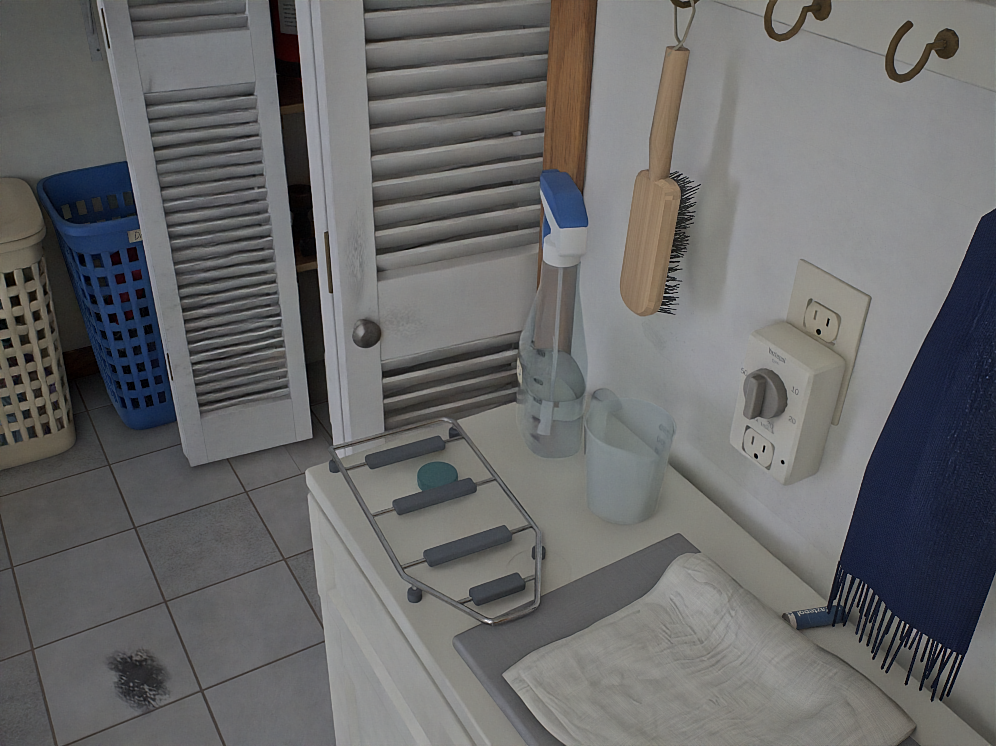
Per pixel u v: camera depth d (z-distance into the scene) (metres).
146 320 2.305
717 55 0.780
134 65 1.825
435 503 0.875
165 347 2.190
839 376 0.737
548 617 0.772
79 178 2.371
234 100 1.936
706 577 0.770
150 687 1.819
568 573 0.830
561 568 0.834
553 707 0.691
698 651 0.737
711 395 0.901
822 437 0.767
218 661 1.873
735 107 0.778
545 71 1.015
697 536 0.871
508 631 0.760
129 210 2.470
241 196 2.048
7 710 1.771
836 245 0.725
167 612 1.972
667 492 0.920
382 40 0.976
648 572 0.816
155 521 2.196
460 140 1.081
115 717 1.763
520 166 1.048
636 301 0.846
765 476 0.865
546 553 0.849
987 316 0.559
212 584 2.040
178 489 2.286
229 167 2.003
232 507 2.239
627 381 1.016
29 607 1.976
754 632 0.735
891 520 0.649
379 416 1.137
